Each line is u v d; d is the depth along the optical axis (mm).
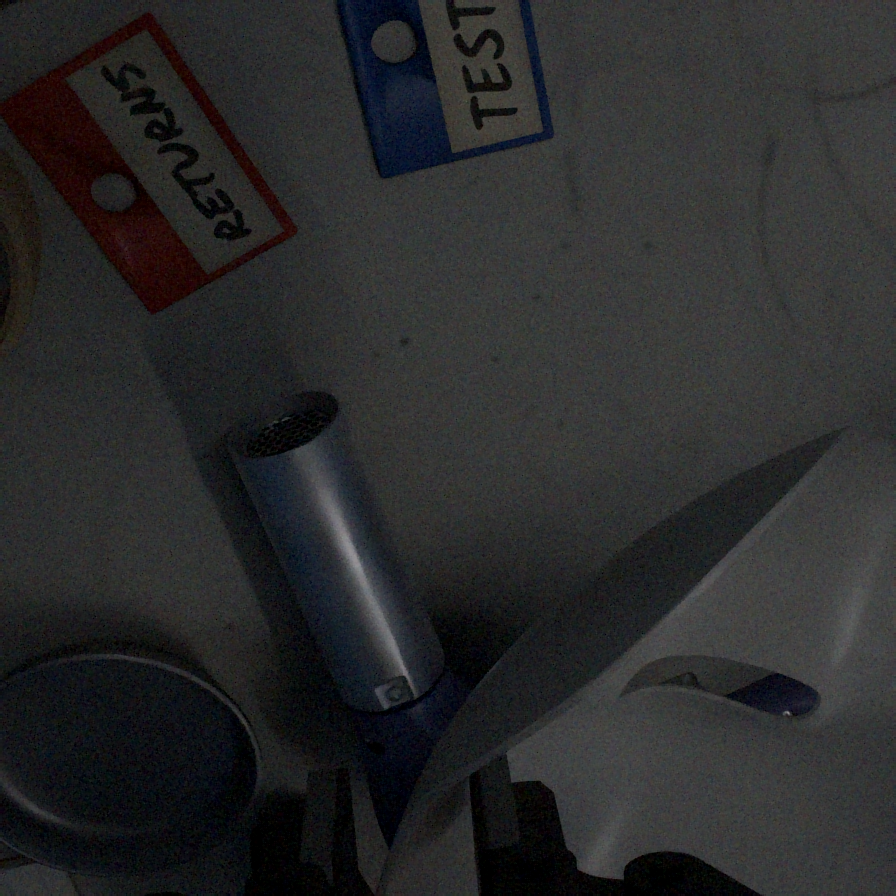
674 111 461
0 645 543
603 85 455
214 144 449
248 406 501
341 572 478
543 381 506
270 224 464
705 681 582
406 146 456
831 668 306
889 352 513
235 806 567
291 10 434
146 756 565
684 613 298
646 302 494
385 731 509
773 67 456
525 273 485
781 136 468
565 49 448
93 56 433
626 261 486
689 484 534
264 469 460
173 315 481
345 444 467
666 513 539
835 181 478
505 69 446
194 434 504
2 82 437
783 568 295
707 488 535
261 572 536
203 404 499
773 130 467
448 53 442
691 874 229
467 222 474
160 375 492
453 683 519
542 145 463
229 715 556
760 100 462
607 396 512
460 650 563
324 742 581
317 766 587
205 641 550
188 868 609
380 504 485
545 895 227
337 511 469
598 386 509
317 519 468
